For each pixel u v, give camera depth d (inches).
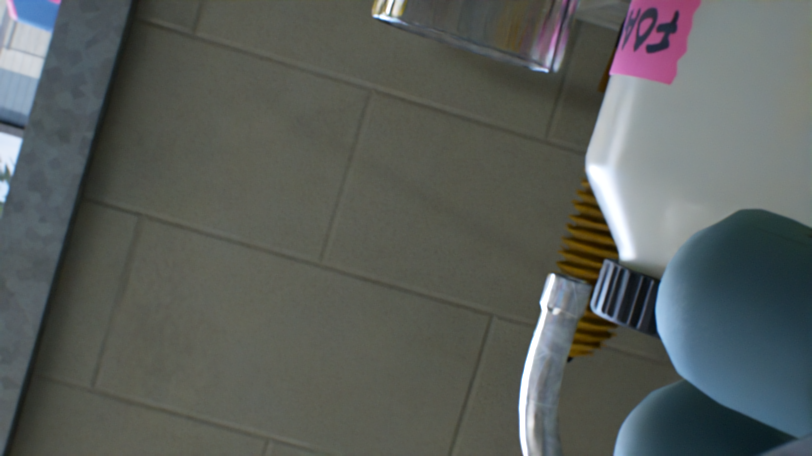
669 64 18.85
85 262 66.64
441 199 67.80
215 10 66.19
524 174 68.03
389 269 67.87
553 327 33.46
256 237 67.22
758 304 4.39
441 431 68.71
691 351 4.57
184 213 66.85
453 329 68.35
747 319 4.40
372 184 67.47
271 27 66.47
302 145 67.05
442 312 68.24
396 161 67.47
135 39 66.02
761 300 4.38
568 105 67.93
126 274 66.91
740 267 4.48
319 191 67.29
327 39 66.73
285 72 66.71
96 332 66.94
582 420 69.25
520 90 67.67
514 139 67.85
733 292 4.45
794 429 4.41
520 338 68.67
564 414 69.15
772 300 4.36
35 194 63.46
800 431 4.39
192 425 67.70
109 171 66.41
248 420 67.89
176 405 67.55
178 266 67.02
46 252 63.71
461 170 67.76
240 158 66.86
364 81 67.03
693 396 5.20
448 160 67.67
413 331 68.20
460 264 68.13
